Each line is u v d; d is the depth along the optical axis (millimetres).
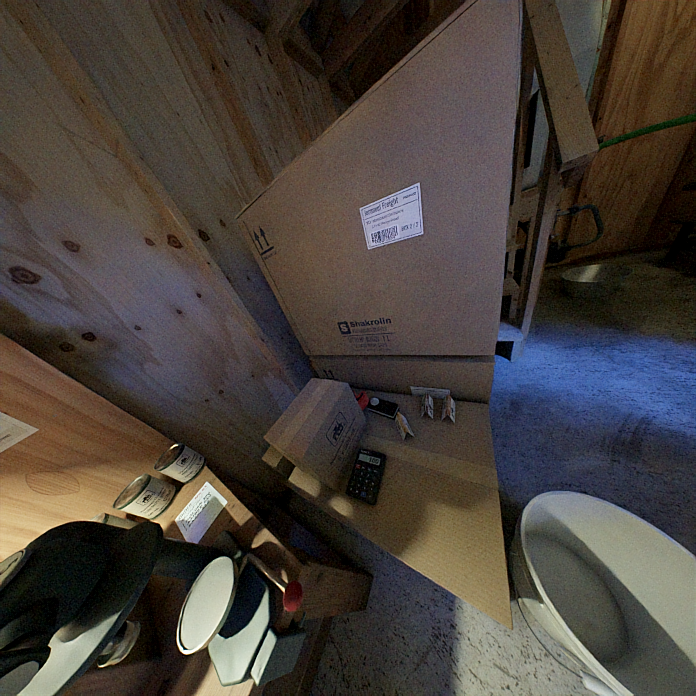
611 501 576
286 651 257
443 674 450
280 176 479
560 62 636
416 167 349
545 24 693
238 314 856
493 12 222
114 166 552
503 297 1331
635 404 754
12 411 372
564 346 1122
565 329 1225
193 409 736
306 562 332
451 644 481
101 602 168
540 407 897
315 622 516
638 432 682
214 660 242
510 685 409
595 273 1463
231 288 794
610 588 452
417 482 489
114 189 554
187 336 723
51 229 461
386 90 306
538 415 872
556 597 475
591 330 1139
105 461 481
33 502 388
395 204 399
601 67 1228
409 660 483
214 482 531
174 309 688
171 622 305
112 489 489
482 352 508
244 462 911
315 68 1323
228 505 456
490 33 232
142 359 612
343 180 418
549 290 1649
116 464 497
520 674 415
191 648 230
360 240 483
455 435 552
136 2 579
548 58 663
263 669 227
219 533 406
